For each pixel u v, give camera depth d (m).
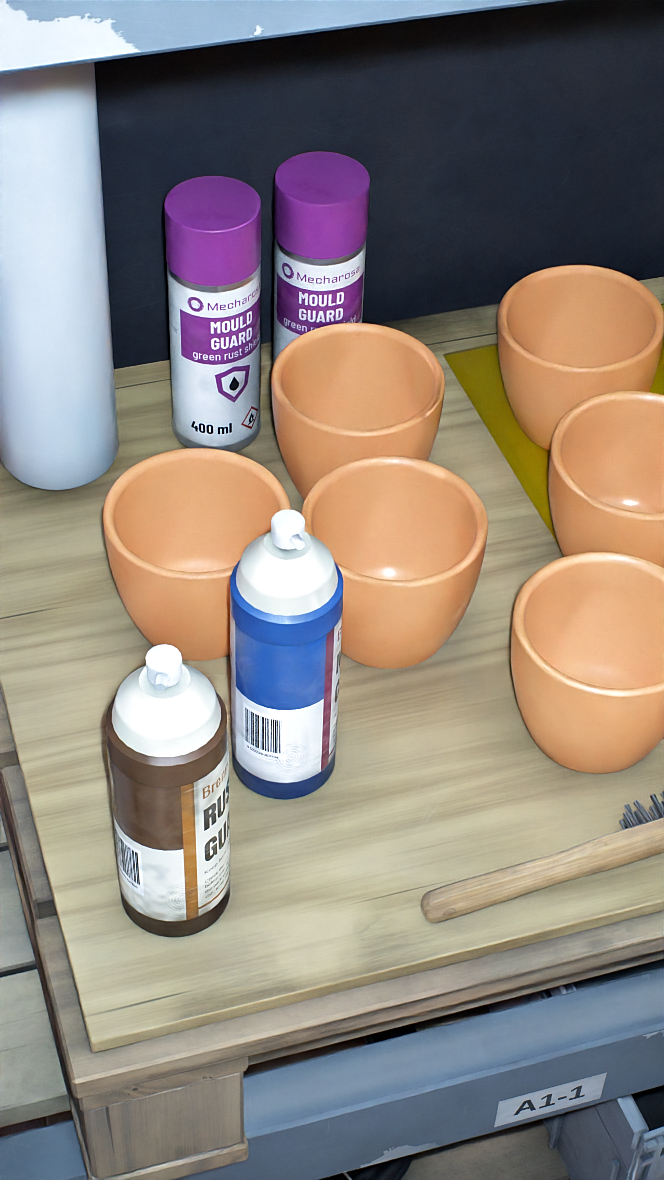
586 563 1.226
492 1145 1.644
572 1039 1.309
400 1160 1.595
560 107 1.507
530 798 1.215
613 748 1.189
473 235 1.572
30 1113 1.246
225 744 1.044
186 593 1.211
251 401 1.408
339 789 1.215
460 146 1.505
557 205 1.576
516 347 1.369
